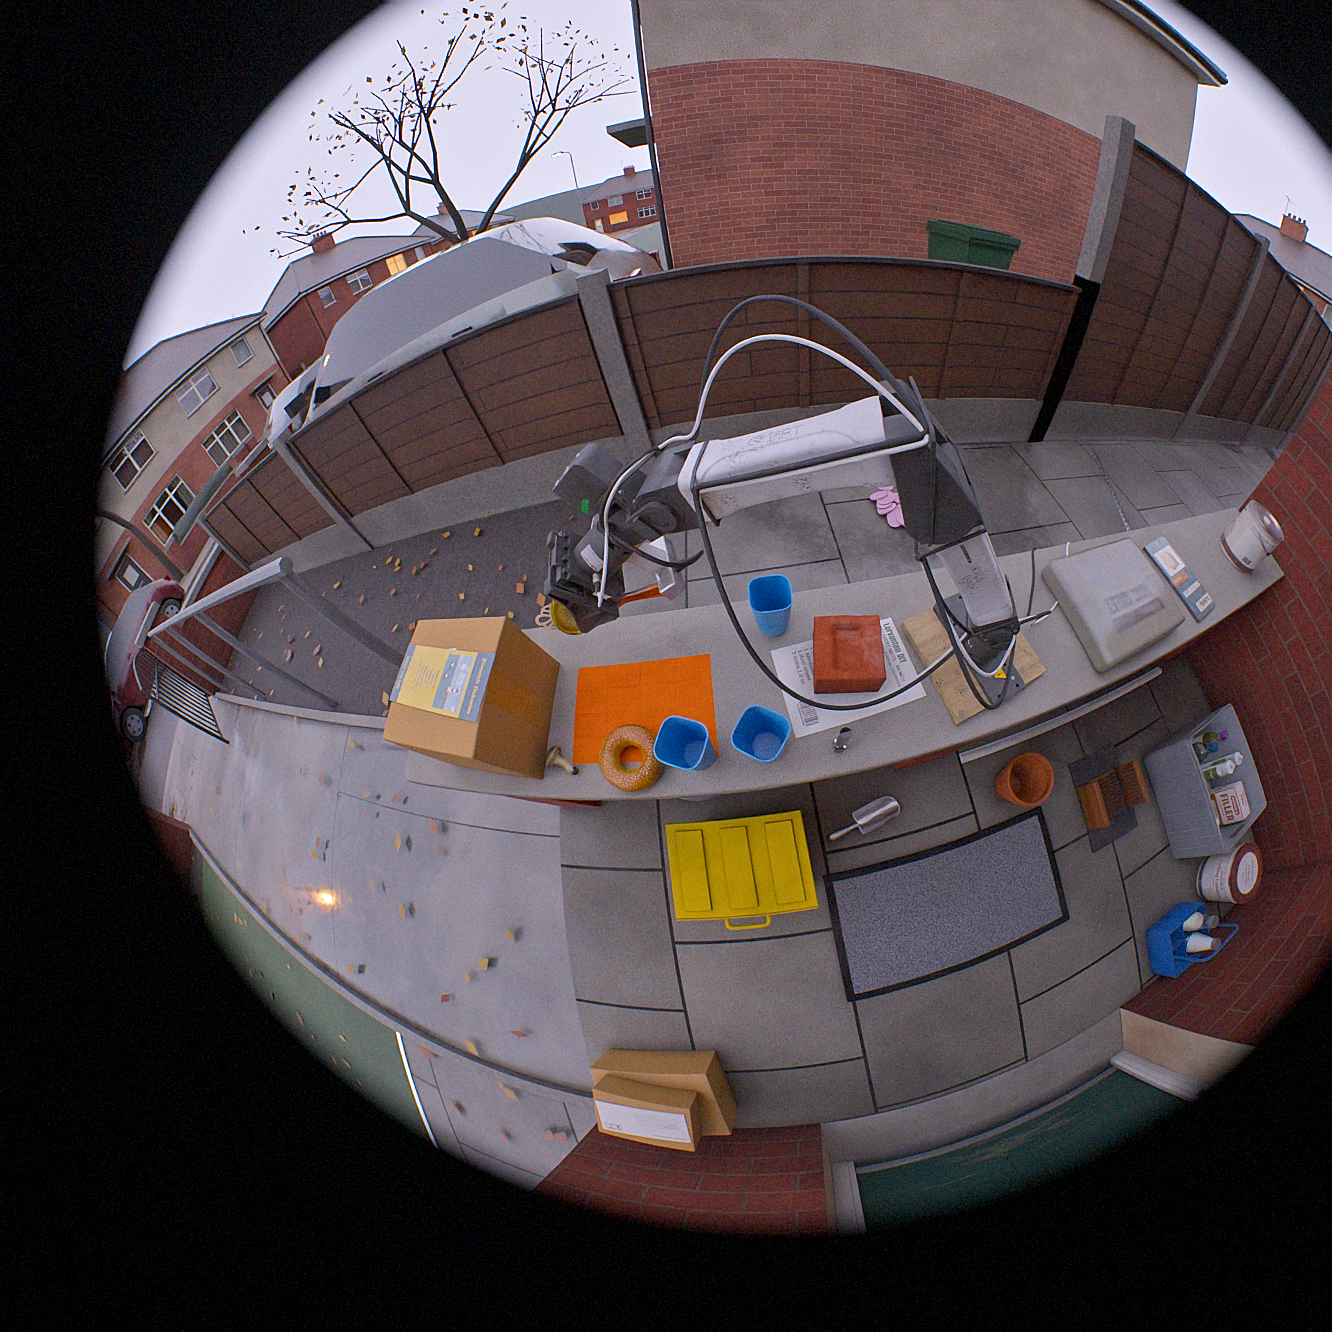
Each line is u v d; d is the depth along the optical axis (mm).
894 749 502
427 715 368
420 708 372
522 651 497
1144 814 746
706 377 324
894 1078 376
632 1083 307
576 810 918
